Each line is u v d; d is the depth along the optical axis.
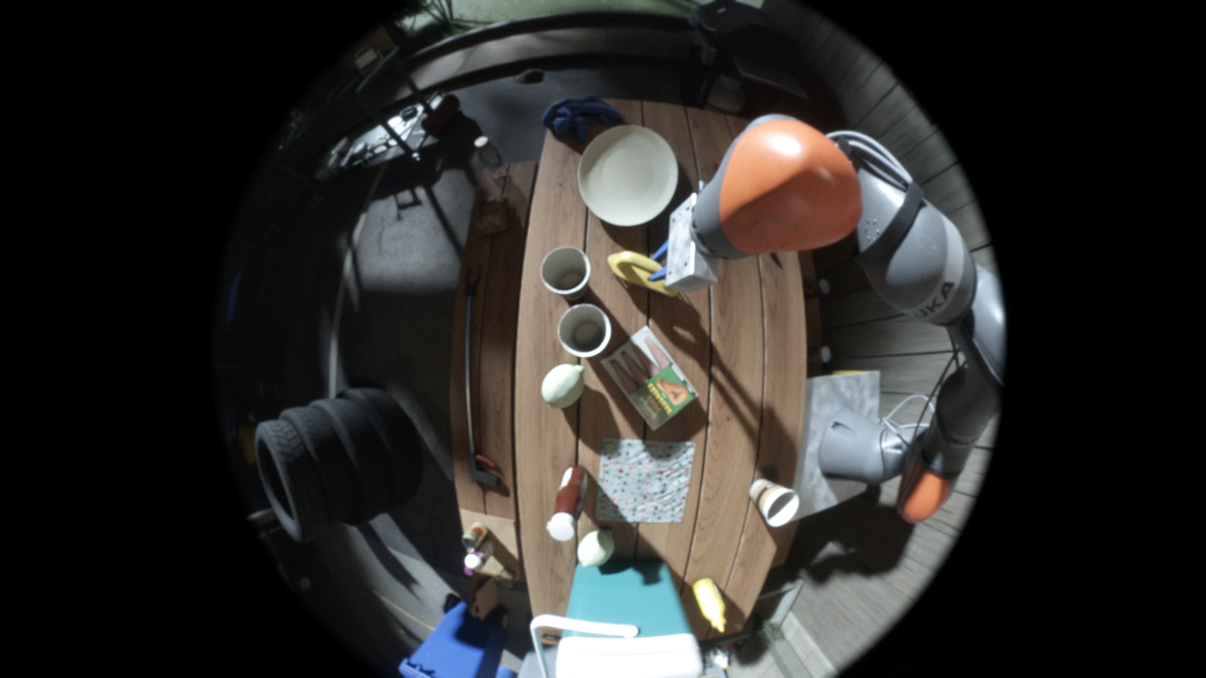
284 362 1.303
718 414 0.558
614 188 0.586
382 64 0.585
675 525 0.541
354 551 1.206
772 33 0.447
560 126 0.562
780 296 0.575
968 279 0.079
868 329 0.765
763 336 0.577
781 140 0.135
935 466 0.190
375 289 1.347
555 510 0.388
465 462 0.862
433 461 1.279
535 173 0.948
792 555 0.974
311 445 0.608
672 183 0.569
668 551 0.535
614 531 0.540
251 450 0.820
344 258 1.369
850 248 0.828
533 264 0.580
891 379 0.627
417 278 1.348
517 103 1.441
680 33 1.435
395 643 1.092
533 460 0.552
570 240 0.583
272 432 0.439
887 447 0.385
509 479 0.859
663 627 0.306
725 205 0.221
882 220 0.149
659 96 1.440
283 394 1.297
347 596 1.134
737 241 0.246
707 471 0.549
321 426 0.719
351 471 0.787
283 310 1.352
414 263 1.355
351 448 0.808
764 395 0.561
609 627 0.303
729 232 0.242
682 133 0.607
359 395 1.054
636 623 0.322
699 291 0.575
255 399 1.054
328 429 0.750
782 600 0.786
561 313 0.572
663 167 0.584
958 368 0.182
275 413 1.282
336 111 0.605
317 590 1.047
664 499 0.544
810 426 0.602
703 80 1.466
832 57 0.406
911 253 0.124
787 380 0.561
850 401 0.605
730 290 0.575
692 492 0.546
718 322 0.570
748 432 0.554
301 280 1.367
